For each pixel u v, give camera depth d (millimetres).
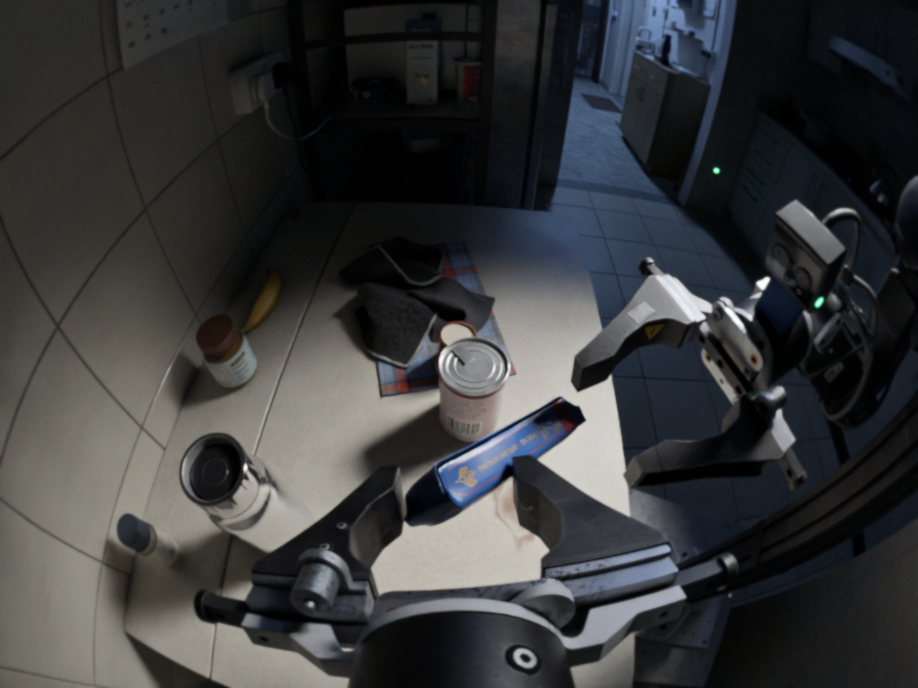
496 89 1367
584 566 106
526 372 570
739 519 1090
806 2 870
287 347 587
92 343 324
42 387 240
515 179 1678
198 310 551
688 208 2356
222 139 529
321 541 128
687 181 2270
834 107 1314
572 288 684
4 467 164
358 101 823
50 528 216
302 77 695
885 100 766
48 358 250
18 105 117
